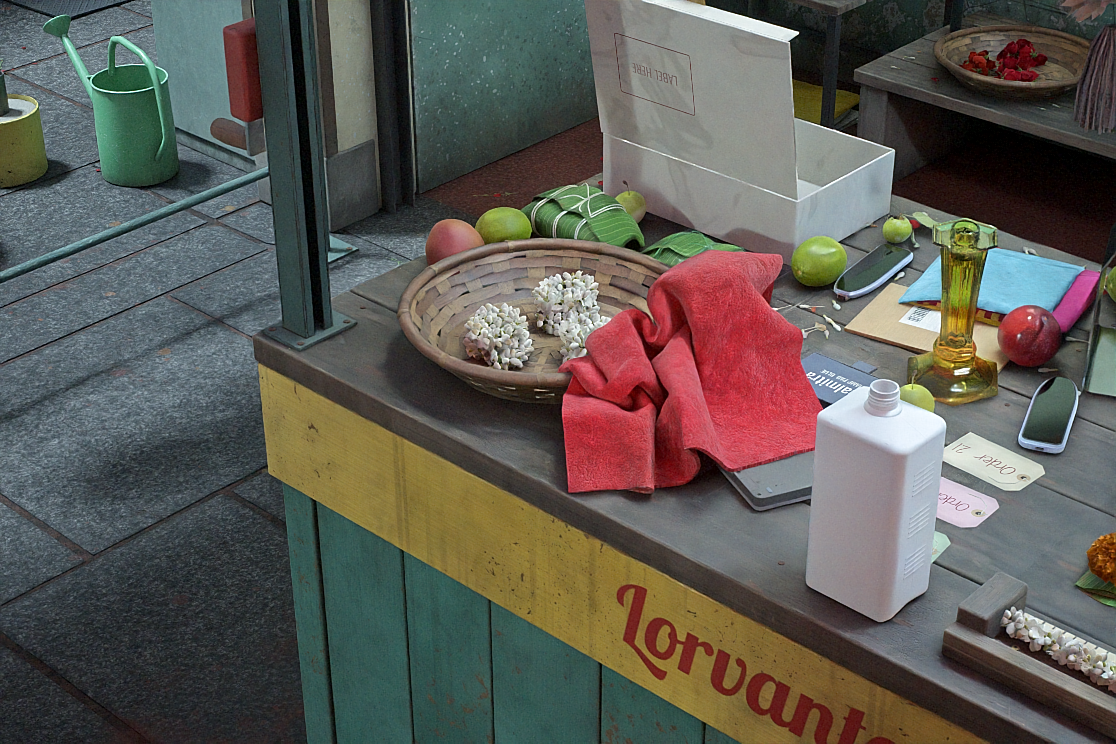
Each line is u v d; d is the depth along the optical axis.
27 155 4.138
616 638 1.848
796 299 2.155
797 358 1.911
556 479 1.838
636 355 1.851
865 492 1.590
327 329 2.090
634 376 1.839
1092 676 1.550
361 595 2.186
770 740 1.747
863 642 1.619
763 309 1.870
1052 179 4.154
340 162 3.887
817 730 1.696
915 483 1.579
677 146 2.268
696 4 2.149
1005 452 1.872
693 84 2.191
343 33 3.778
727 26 2.102
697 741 1.861
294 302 2.060
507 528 1.902
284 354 2.060
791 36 2.063
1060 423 1.896
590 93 4.424
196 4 4.091
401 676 2.194
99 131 4.112
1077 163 4.227
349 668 2.268
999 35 4.053
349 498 2.082
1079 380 1.995
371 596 2.172
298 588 2.269
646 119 2.281
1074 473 1.842
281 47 1.903
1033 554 1.726
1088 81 1.239
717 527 1.767
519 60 4.199
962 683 1.571
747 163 2.200
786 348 1.896
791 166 2.152
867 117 4.043
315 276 2.080
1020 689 1.556
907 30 4.470
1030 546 1.737
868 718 1.645
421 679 2.167
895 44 4.509
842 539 1.630
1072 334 2.081
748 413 1.875
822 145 2.378
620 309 2.122
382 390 1.986
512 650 2.018
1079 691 1.520
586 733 1.983
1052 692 1.533
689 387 1.817
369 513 2.066
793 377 1.907
